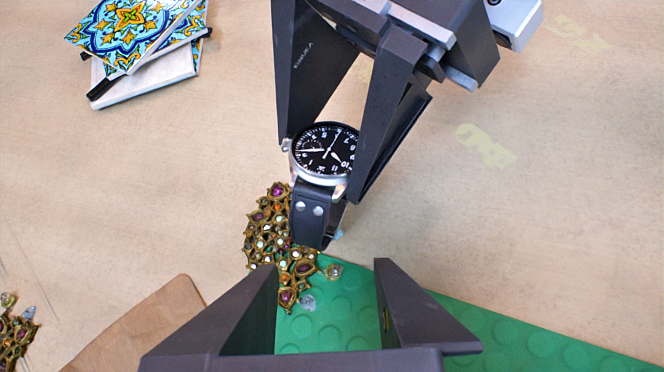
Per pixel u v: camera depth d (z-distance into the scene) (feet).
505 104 1.177
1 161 1.460
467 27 0.603
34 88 1.591
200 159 1.297
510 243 1.014
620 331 0.892
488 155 1.119
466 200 1.081
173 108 1.409
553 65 1.201
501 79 1.214
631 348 0.874
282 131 0.891
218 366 0.335
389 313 0.441
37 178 1.393
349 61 0.900
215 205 1.217
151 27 1.436
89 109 1.484
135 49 1.403
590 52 1.193
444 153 1.149
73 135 1.445
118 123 1.428
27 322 1.153
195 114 1.379
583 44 1.209
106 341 1.073
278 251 1.094
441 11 0.589
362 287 1.027
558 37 1.239
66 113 1.498
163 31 1.416
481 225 1.046
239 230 1.168
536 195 1.052
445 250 1.037
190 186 1.262
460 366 0.913
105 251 1.222
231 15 1.550
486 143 1.135
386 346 0.510
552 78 1.184
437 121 1.196
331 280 1.037
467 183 1.100
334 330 0.996
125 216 1.260
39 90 1.580
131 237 1.225
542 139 1.112
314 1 0.685
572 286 0.947
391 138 0.810
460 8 0.579
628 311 0.905
